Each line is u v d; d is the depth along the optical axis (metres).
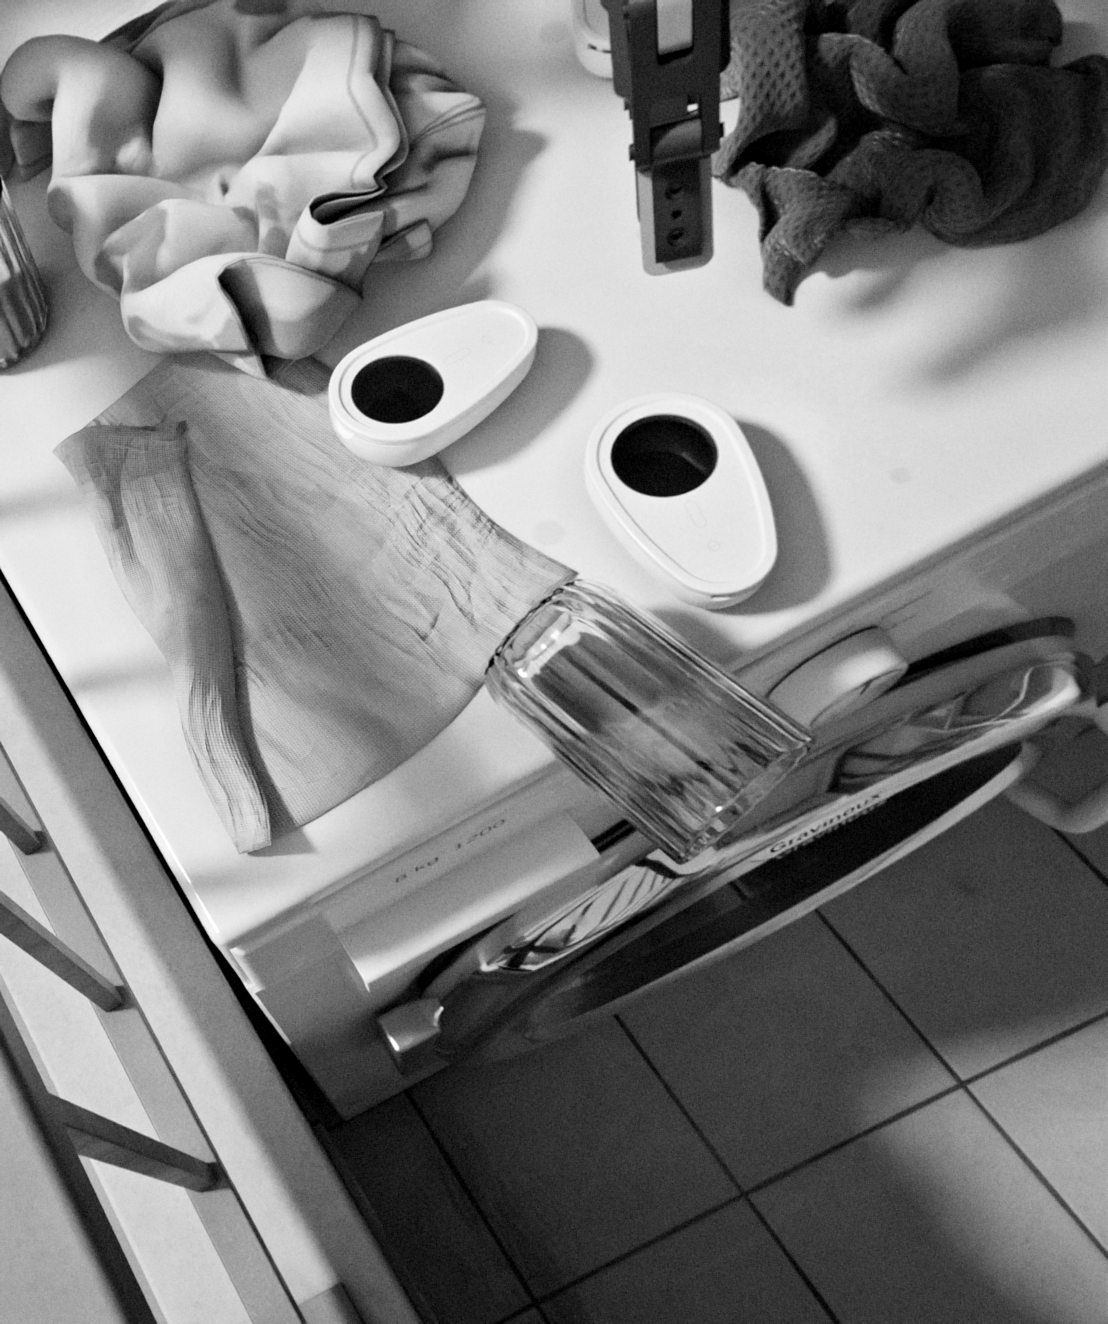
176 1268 0.840
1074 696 0.791
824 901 1.068
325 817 0.607
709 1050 1.301
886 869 1.317
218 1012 0.886
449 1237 1.303
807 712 0.633
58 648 0.672
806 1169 1.250
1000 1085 1.237
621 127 0.690
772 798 0.739
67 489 0.702
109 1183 0.867
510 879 0.658
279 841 0.609
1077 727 0.847
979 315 0.611
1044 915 1.273
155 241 0.671
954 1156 1.227
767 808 0.740
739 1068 1.290
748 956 1.321
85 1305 0.328
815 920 1.317
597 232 0.674
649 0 0.437
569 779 0.622
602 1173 1.289
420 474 0.652
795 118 0.626
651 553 0.579
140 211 0.693
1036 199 0.606
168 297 0.660
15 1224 0.338
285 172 0.659
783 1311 1.219
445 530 0.638
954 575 0.618
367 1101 1.290
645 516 0.586
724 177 0.653
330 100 0.647
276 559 0.656
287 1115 0.853
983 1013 1.259
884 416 0.606
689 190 0.491
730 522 0.576
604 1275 1.261
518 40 0.725
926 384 0.606
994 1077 1.240
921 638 0.710
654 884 0.759
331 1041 0.932
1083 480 0.589
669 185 0.494
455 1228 1.304
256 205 0.671
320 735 0.619
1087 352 0.594
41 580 0.687
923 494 0.590
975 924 1.284
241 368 0.676
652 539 0.582
